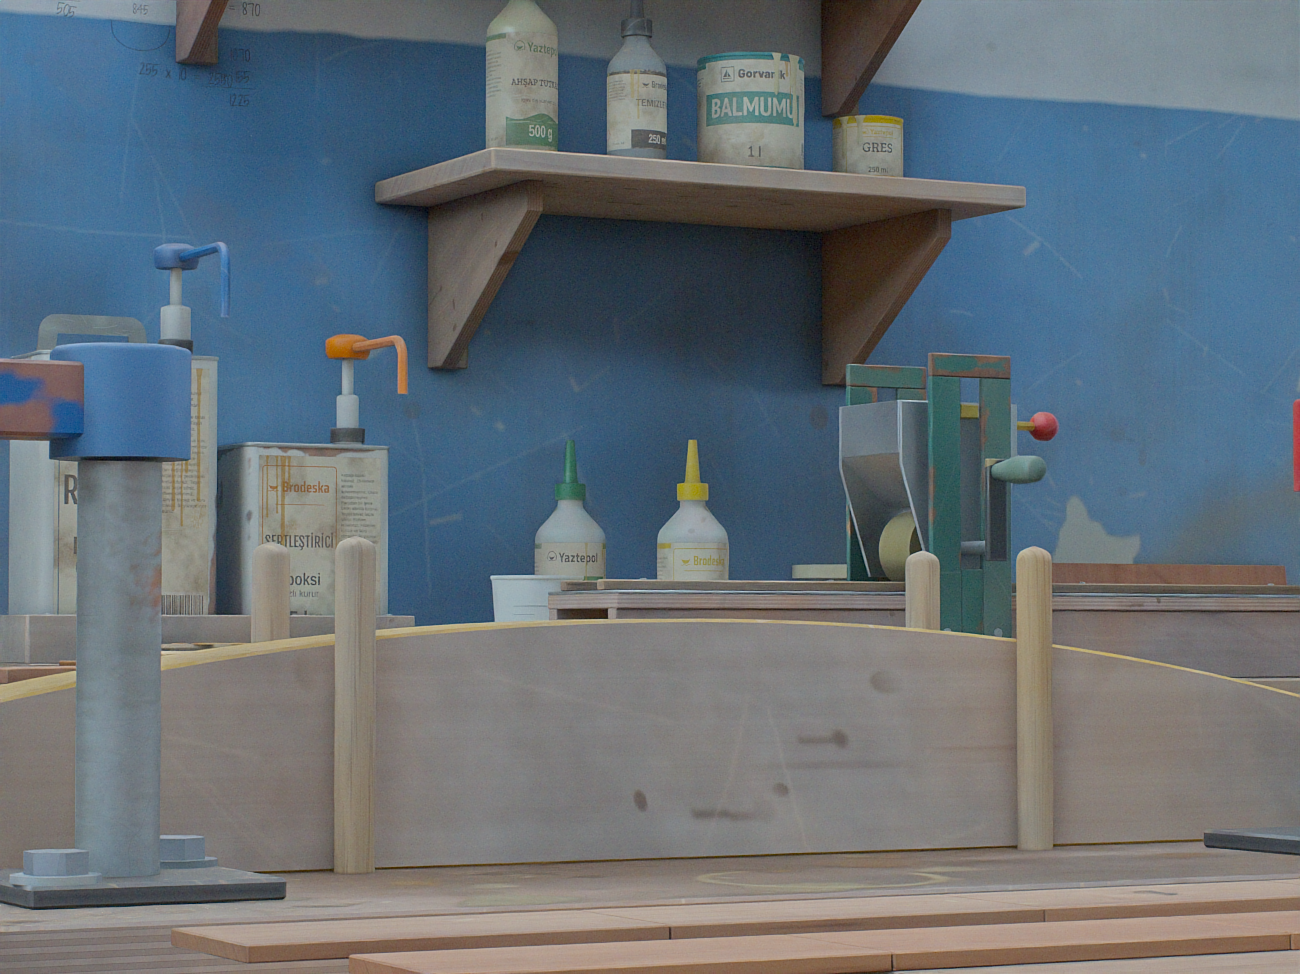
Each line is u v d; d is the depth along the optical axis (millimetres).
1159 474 3973
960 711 1098
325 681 995
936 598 1160
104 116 3385
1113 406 3946
